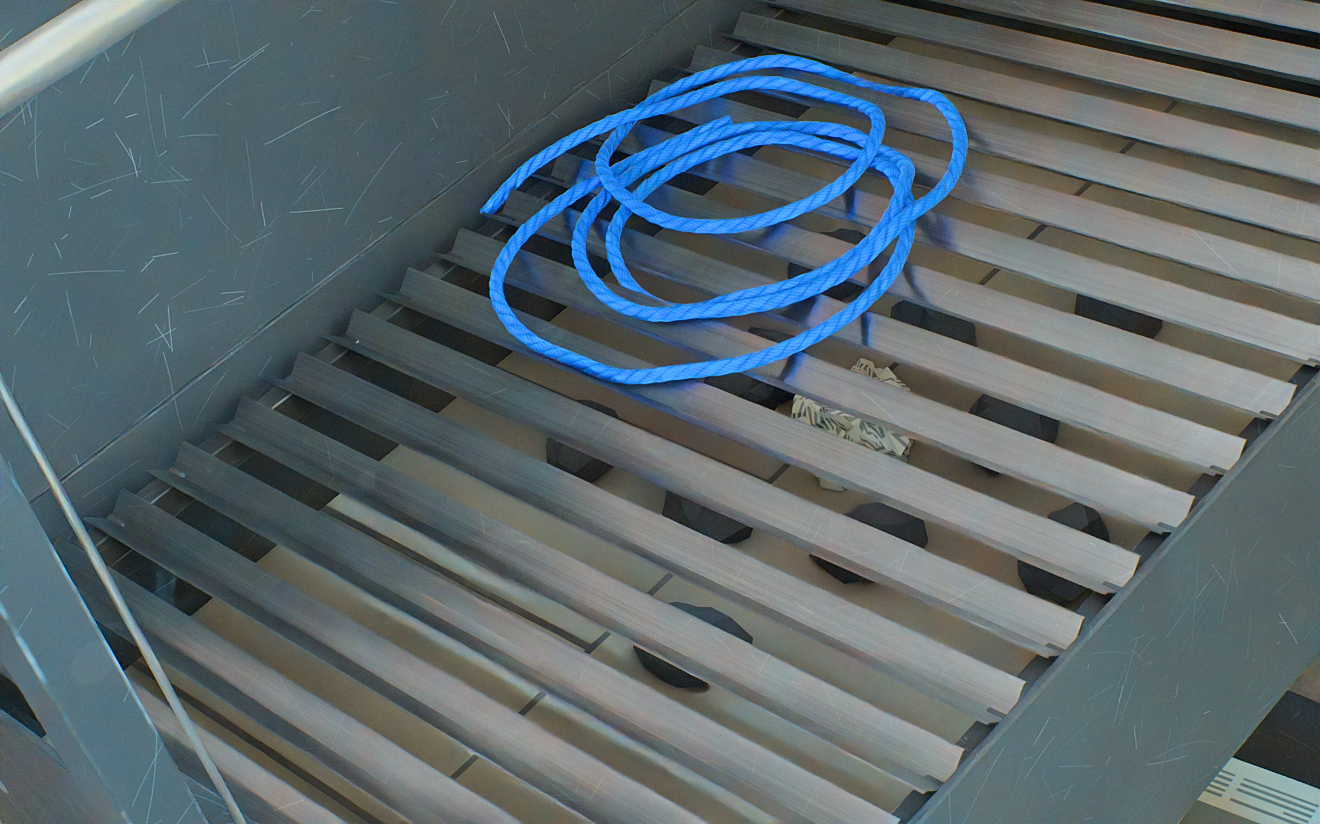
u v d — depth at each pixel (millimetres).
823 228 1113
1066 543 775
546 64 1057
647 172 1130
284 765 906
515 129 1055
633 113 1052
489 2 1019
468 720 784
